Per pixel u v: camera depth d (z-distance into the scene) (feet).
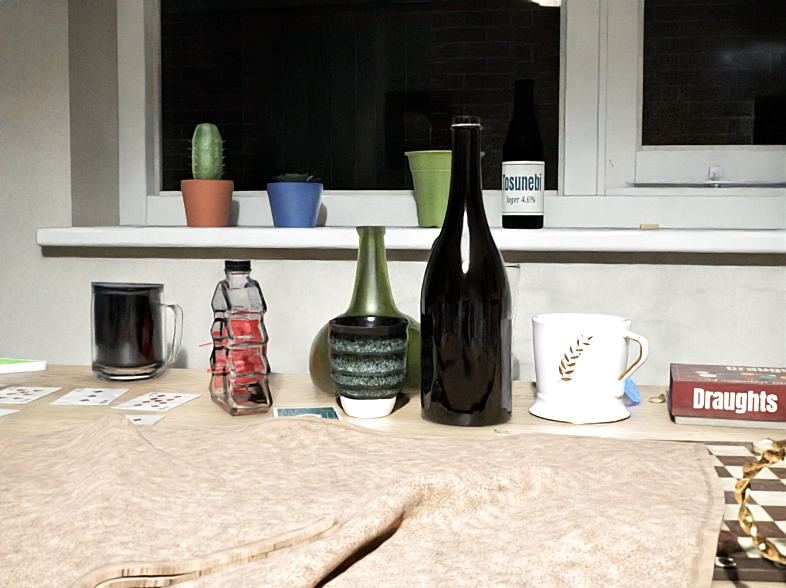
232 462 2.421
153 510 1.909
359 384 2.960
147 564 1.589
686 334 4.059
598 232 3.956
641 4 4.560
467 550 1.788
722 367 3.168
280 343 4.405
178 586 1.600
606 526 1.776
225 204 4.539
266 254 4.381
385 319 3.179
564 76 4.645
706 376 2.990
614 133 4.591
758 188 4.420
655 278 4.064
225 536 1.782
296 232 4.196
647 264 4.066
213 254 4.430
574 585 1.607
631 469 2.223
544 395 3.029
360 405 2.997
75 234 4.395
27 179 4.578
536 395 3.408
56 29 4.485
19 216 4.602
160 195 5.090
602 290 4.110
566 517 1.875
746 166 4.488
